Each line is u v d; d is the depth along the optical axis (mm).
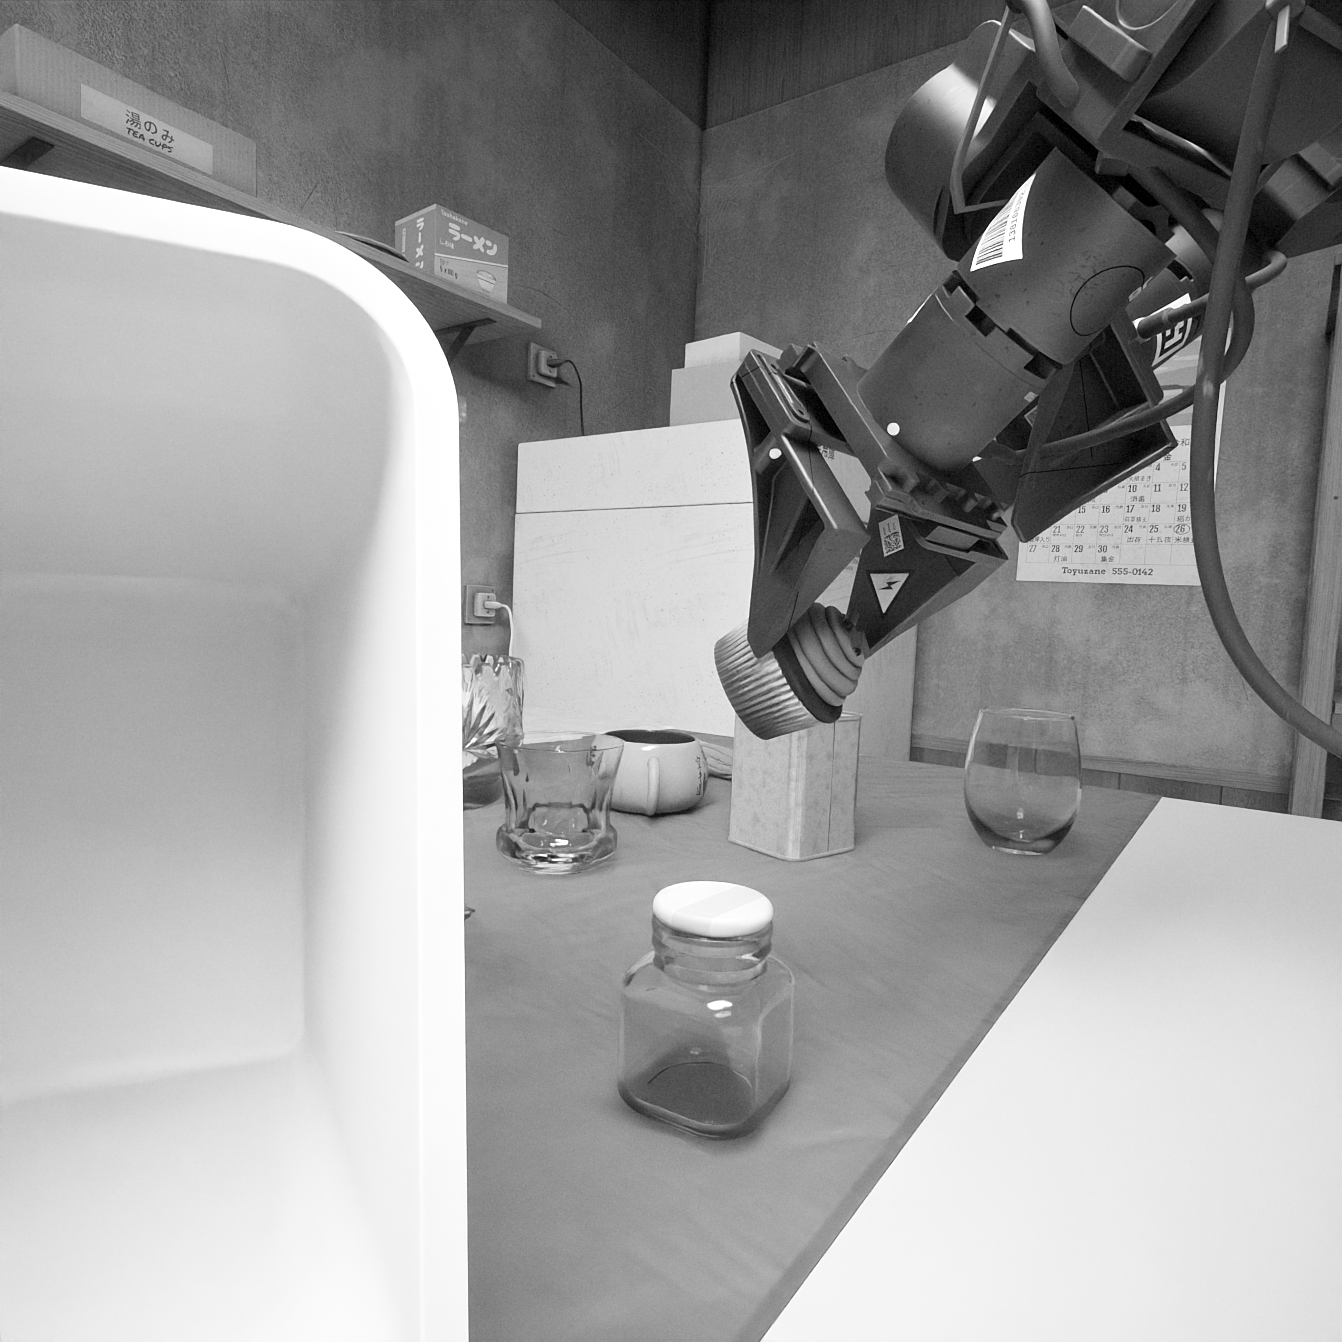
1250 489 1763
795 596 349
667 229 2402
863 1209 262
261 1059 327
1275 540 1742
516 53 1915
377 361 162
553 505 1901
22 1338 182
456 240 1593
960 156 313
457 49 1786
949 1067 346
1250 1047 375
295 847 342
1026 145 311
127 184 1168
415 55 1705
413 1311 143
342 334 163
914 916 522
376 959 186
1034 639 2016
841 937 483
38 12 1208
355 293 151
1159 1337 219
